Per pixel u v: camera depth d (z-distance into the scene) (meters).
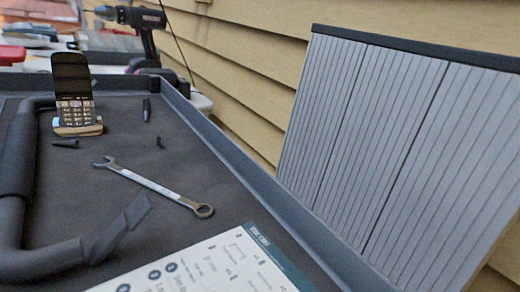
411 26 0.382
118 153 0.405
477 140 0.254
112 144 0.426
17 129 0.368
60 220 0.277
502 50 0.306
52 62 0.408
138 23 0.862
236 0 0.743
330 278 0.263
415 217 0.304
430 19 0.363
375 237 0.346
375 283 0.228
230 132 0.883
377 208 0.341
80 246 0.224
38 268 0.209
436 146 0.282
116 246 0.259
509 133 0.235
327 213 0.406
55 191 0.313
